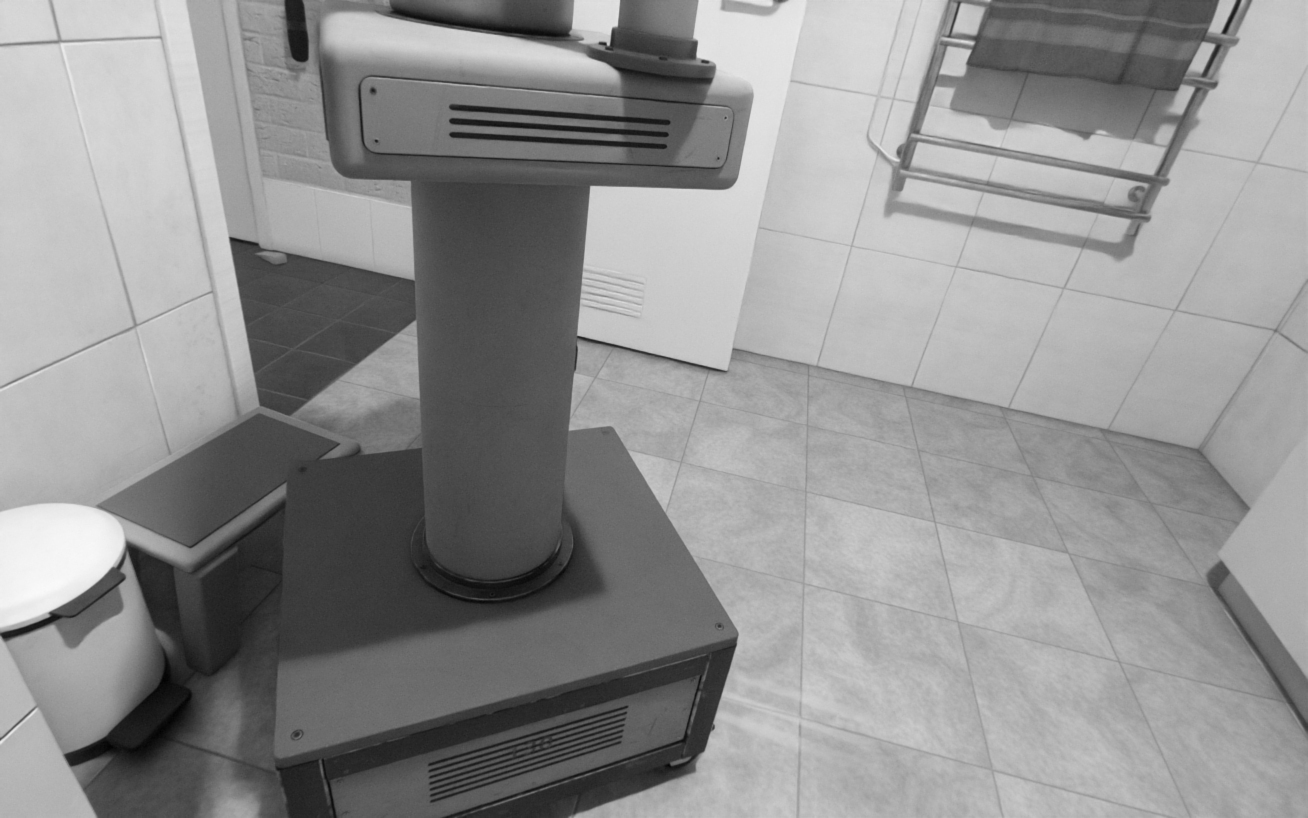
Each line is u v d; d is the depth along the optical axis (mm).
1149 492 1776
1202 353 1887
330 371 1753
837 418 1894
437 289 638
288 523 871
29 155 845
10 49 796
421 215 617
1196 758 1094
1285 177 1651
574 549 901
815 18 1709
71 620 783
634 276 1950
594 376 1915
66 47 859
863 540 1459
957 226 1869
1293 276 1748
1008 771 1033
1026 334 1967
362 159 404
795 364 2151
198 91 1051
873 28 1692
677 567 898
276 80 2087
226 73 2115
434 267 629
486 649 750
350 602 779
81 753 859
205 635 963
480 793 781
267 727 942
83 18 871
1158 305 1853
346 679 696
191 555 927
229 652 1016
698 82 461
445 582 815
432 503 785
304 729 646
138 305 1045
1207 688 1225
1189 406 1963
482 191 579
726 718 1050
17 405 898
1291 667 1241
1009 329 1971
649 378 1947
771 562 1364
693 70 439
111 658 847
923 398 2068
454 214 593
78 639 798
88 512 864
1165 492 1787
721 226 1825
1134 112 1657
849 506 1556
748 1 1566
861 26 1696
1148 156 1694
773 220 1969
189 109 1042
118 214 980
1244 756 1108
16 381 891
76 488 1009
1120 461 1898
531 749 775
